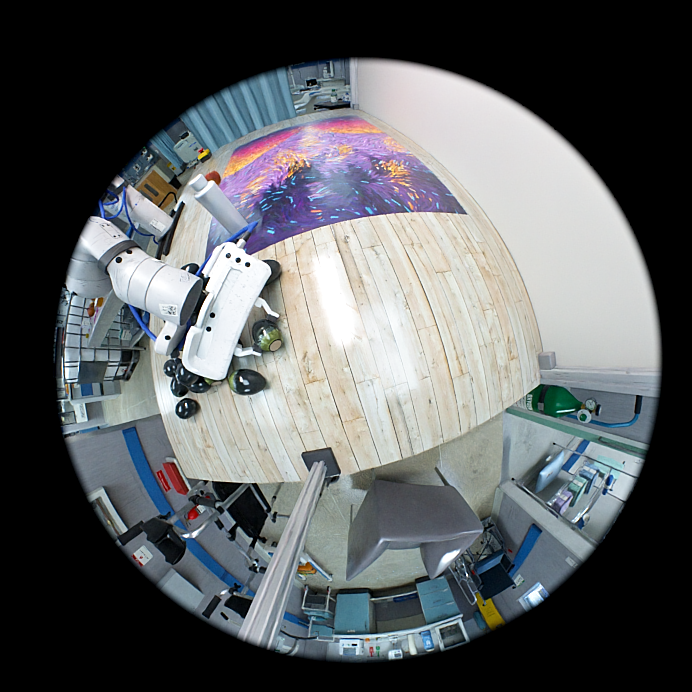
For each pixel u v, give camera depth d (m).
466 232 0.256
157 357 0.253
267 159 0.261
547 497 0.777
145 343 1.172
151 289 0.080
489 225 0.257
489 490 1.150
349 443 0.251
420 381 0.253
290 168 0.259
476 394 0.252
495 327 0.254
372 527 0.538
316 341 0.253
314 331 0.254
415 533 0.461
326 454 0.239
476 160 0.164
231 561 0.667
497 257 0.256
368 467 0.251
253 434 0.251
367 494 0.822
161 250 0.251
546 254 0.164
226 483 0.519
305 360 0.253
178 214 0.250
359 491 1.155
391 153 0.260
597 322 0.101
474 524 0.478
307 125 0.266
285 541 0.087
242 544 0.958
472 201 0.258
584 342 0.137
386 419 0.252
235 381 0.201
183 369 0.168
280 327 0.254
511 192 0.154
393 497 0.703
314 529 1.147
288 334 0.254
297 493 1.154
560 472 0.910
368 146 0.261
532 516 0.572
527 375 0.253
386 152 0.260
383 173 0.258
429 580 1.002
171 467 0.678
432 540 0.434
